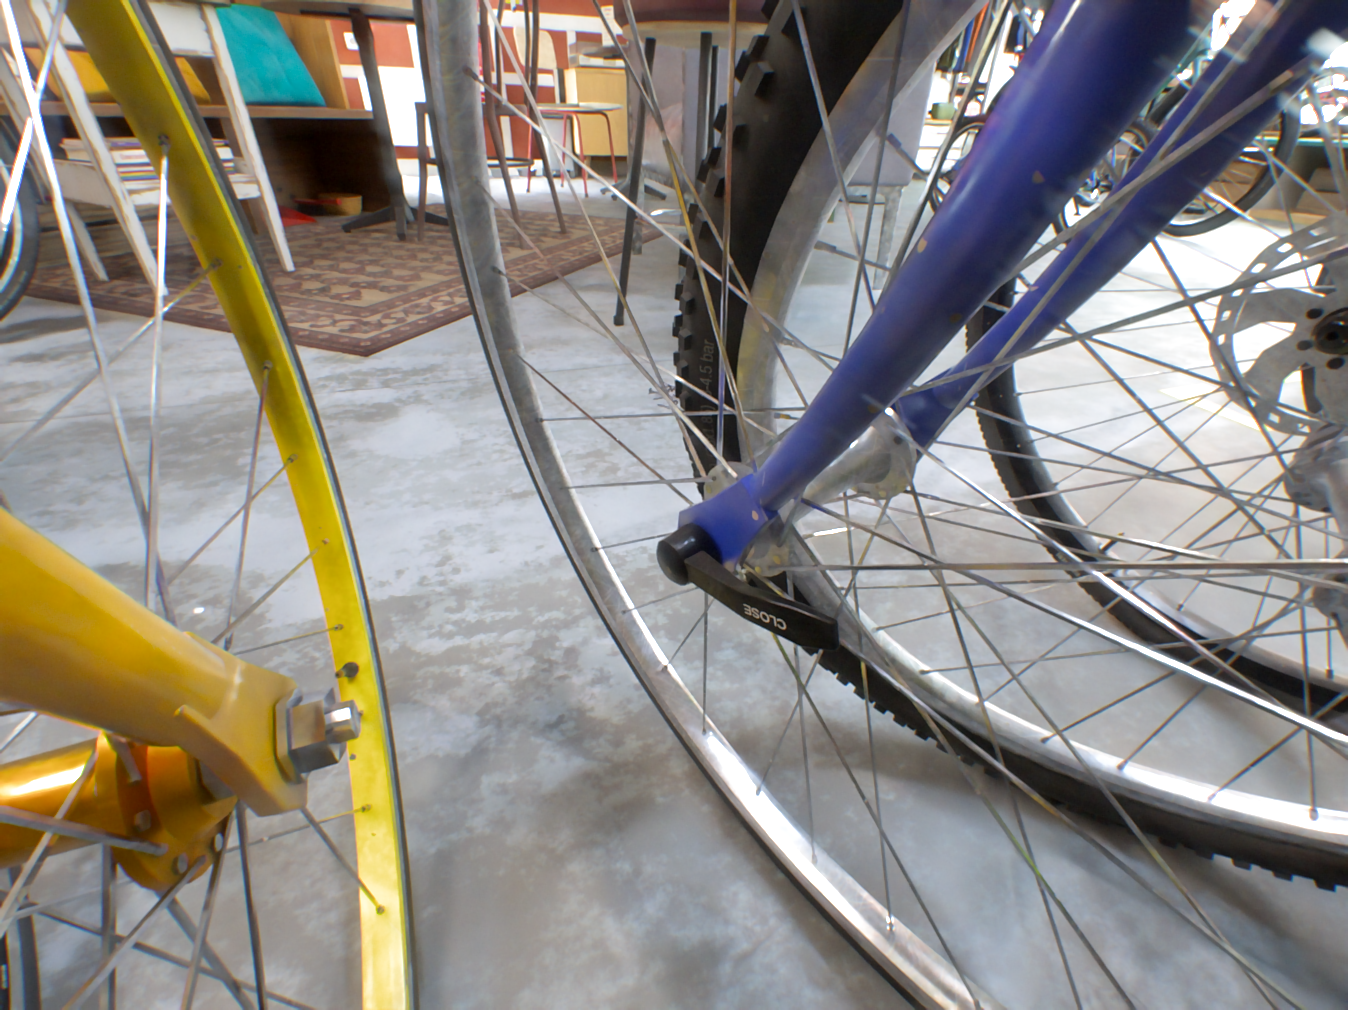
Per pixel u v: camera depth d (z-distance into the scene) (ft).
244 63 8.040
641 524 2.584
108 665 0.268
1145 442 3.391
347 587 1.318
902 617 2.145
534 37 7.247
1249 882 1.420
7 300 4.181
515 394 1.517
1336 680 1.650
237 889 1.349
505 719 1.743
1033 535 2.594
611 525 2.572
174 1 4.838
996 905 1.364
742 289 0.930
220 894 1.340
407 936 1.172
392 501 2.682
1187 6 0.237
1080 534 2.185
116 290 5.391
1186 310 5.884
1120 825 1.514
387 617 2.076
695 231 0.880
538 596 2.186
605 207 10.995
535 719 1.746
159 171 0.932
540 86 14.853
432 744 1.668
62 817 0.327
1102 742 1.732
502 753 1.651
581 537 1.639
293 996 1.191
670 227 4.086
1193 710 1.836
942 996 1.051
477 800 1.537
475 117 1.139
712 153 0.811
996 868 1.431
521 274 6.329
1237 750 1.722
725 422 1.138
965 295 0.348
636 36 0.609
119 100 0.855
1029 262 0.402
